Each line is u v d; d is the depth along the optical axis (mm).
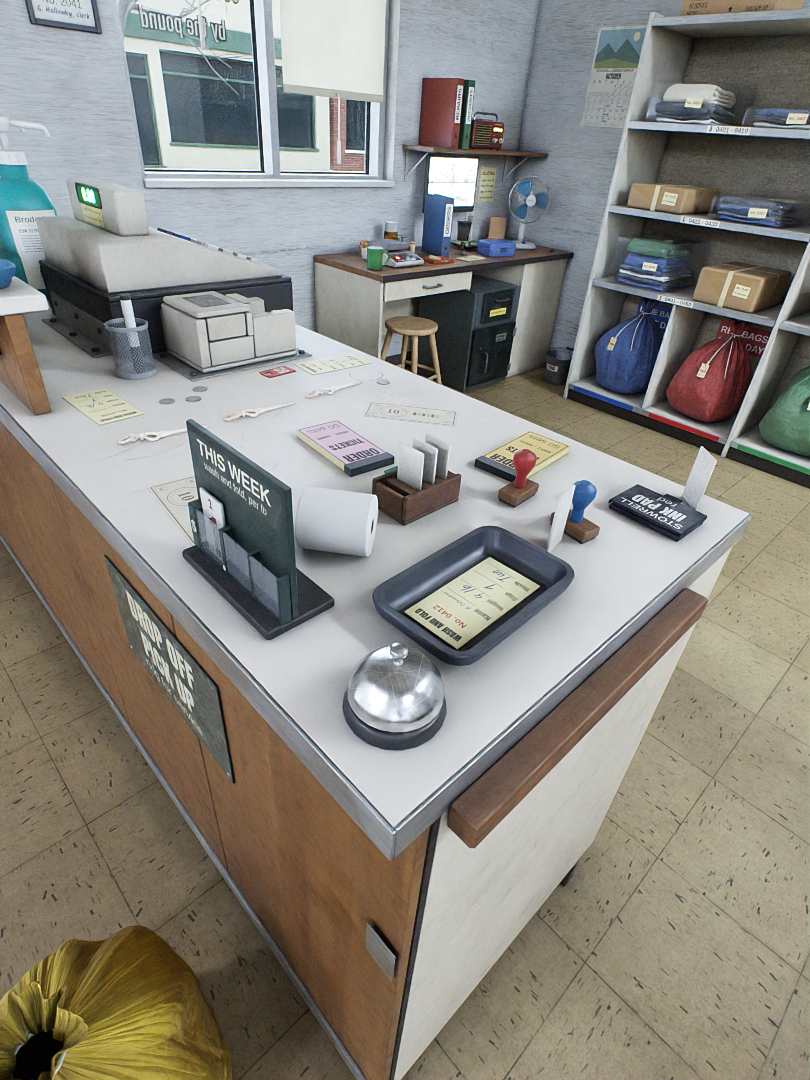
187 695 823
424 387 1115
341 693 503
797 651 1927
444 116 3073
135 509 714
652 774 1514
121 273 1079
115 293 1090
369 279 2880
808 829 1417
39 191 1346
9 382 955
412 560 665
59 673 1658
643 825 1398
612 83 3261
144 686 1059
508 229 4043
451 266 3104
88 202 1142
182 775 1106
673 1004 1109
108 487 751
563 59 3400
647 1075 1022
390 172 3236
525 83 3583
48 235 1201
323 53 2737
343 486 791
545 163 3694
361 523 619
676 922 1227
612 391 3555
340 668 526
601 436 3243
